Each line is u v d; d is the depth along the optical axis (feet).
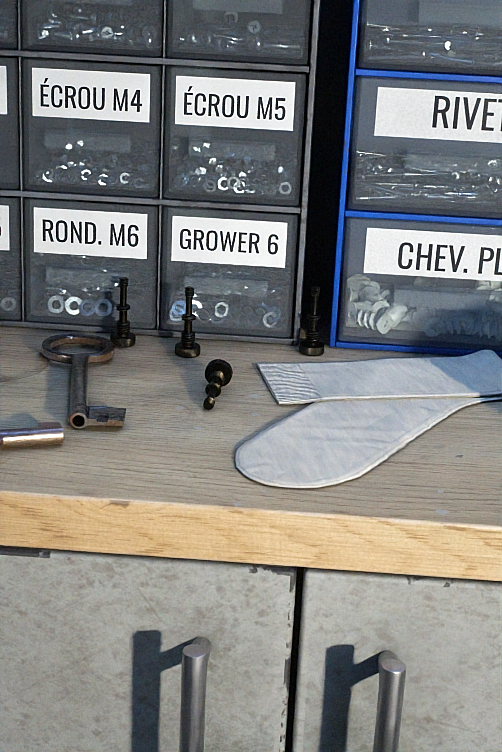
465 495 2.111
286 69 2.605
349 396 2.478
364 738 2.157
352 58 2.590
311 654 2.109
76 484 2.079
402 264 2.724
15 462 2.149
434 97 2.604
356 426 2.354
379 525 2.020
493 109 2.605
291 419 2.371
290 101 2.625
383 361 2.687
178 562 2.072
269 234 2.720
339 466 2.179
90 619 2.113
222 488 2.092
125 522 2.046
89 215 2.730
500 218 2.693
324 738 2.162
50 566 2.084
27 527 2.060
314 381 2.570
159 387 2.518
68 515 2.048
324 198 3.196
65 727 2.186
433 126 2.624
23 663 2.149
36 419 2.332
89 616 2.111
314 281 3.269
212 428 2.332
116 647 2.128
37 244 2.759
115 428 2.310
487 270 2.717
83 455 2.190
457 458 2.255
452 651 2.091
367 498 2.082
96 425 2.319
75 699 2.166
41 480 2.087
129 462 2.172
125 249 2.750
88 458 2.179
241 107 2.635
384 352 2.788
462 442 2.326
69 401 2.424
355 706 2.137
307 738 2.164
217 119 2.646
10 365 2.596
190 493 2.068
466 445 2.314
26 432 2.195
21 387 2.482
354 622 2.084
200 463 2.182
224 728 2.167
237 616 2.094
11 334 2.782
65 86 2.643
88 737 2.190
